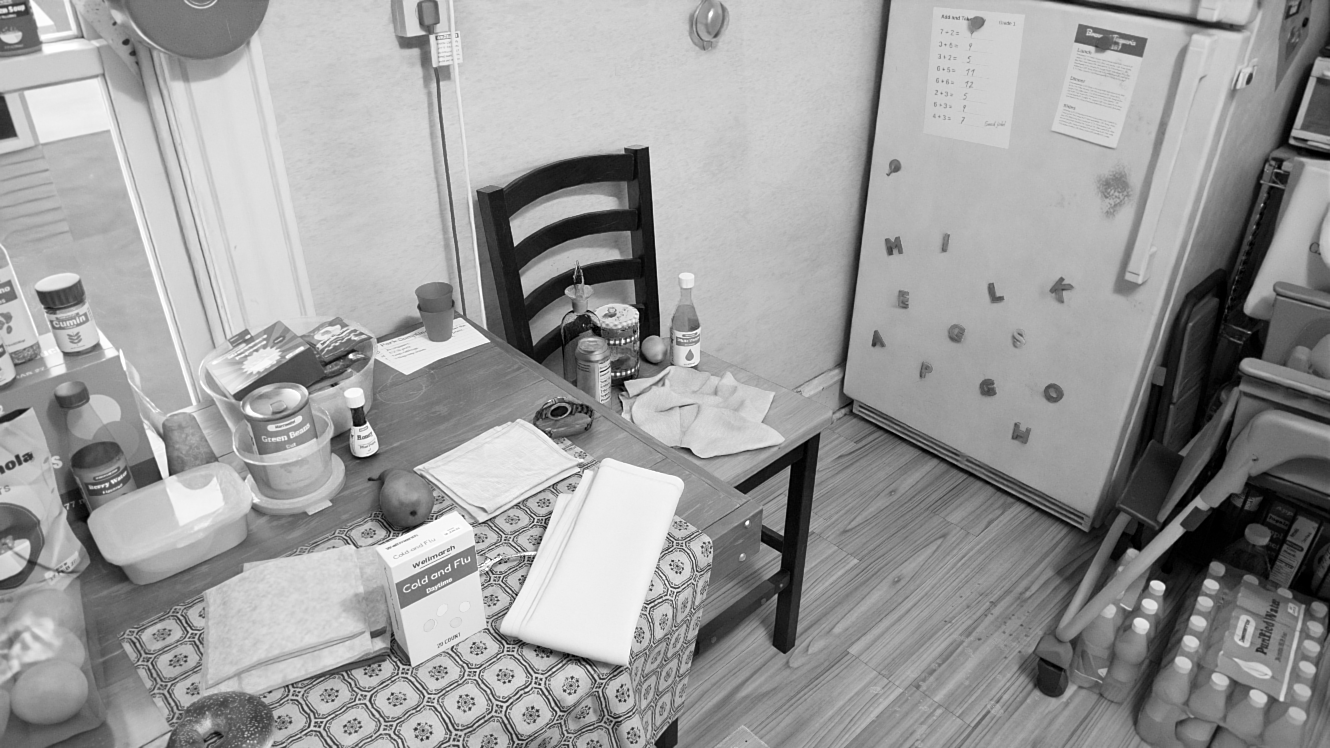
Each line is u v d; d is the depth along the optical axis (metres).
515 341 1.605
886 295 2.358
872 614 2.026
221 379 1.172
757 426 1.537
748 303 2.214
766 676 1.877
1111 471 2.093
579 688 0.892
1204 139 1.666
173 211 1.267
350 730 0.826
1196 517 1.516
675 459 1.186
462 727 0.848
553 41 1.538
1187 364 2.006
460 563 0.873
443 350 1.420
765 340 2.326
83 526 1.061
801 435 1.573
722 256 2.075
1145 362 1.929
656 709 1.047
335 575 0.965
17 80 1.077
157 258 1.284
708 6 1.694
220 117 1.201
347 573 0.965
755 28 1.860
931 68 2.032
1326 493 1.416
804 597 2.070
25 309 0.998
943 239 2.171
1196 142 1.679
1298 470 1.428
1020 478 2.249
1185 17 1.686
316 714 0.841
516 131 1.559
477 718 0.855
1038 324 2.063
